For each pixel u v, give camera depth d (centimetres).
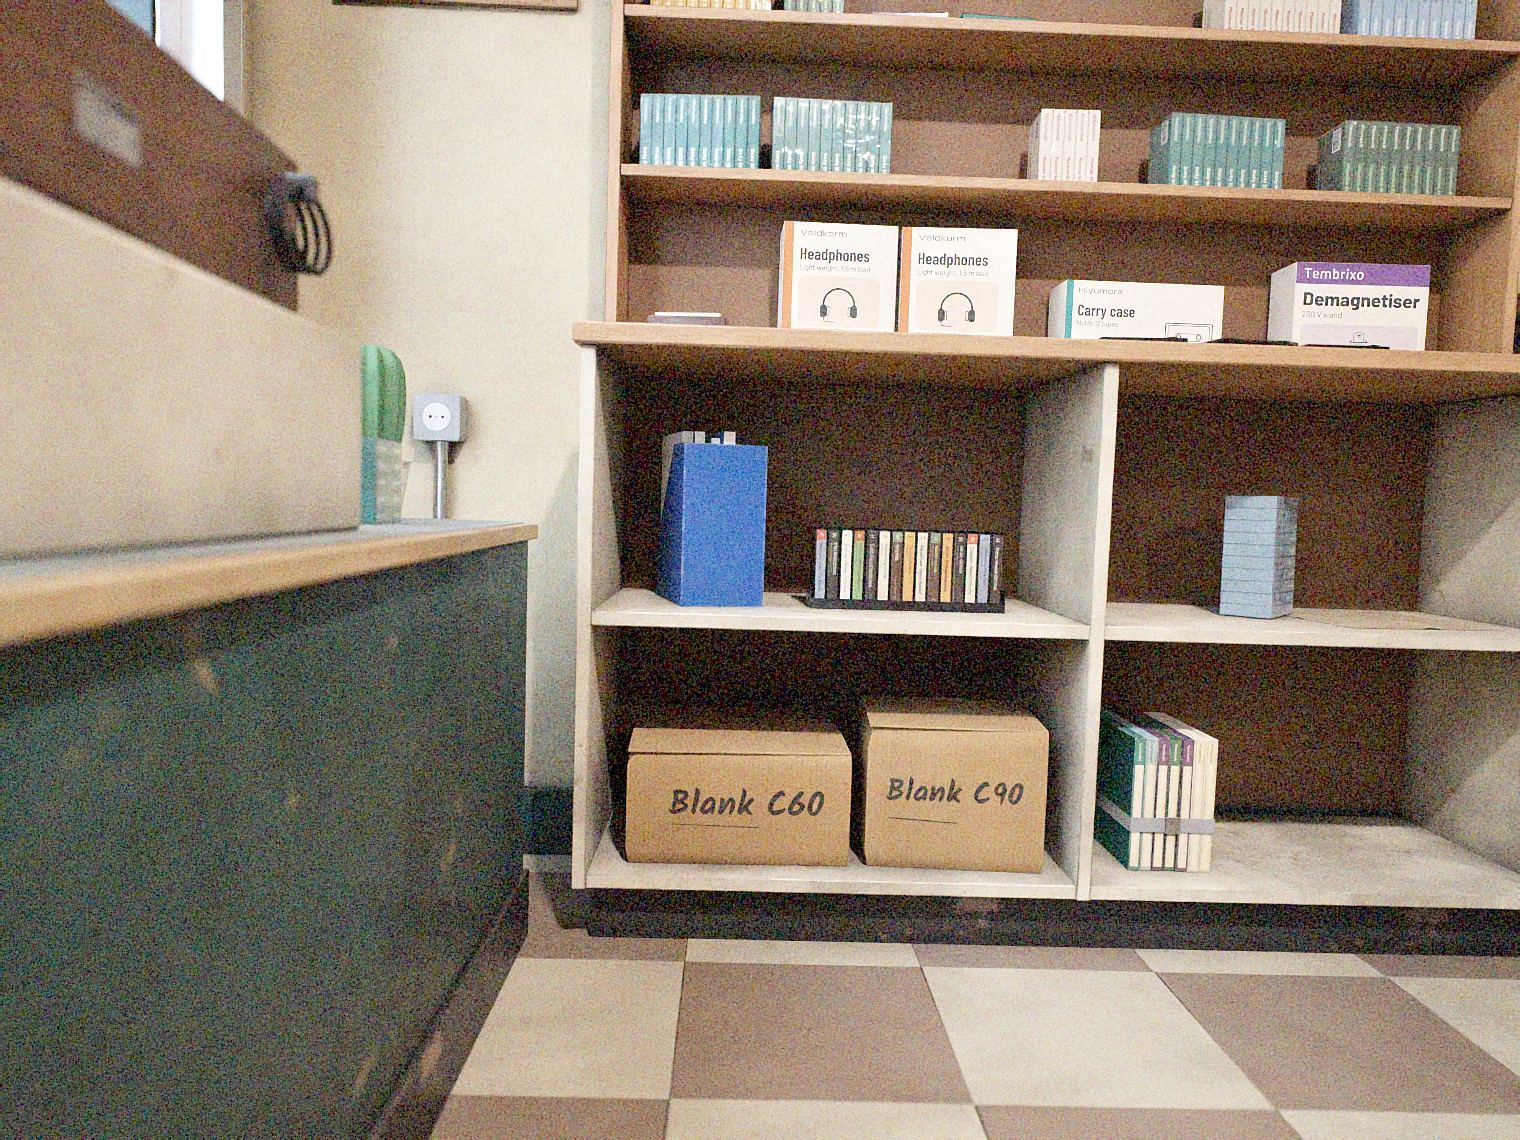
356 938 76.0
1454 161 152.7
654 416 164.3
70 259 47.7
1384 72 157.0
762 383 164.3
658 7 146.1
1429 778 164.5
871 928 138.5
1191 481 166.7
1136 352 128.6
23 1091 40.2
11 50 47.3
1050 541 150.5
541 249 163.0
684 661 167.2
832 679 167.9
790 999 122.3
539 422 164.9
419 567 88.4
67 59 51.5
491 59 160.8
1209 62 155.4
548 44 160.8
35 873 40.5
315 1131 69.4
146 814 48.1
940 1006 121.7
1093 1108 101.9
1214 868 143.4
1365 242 164.5
